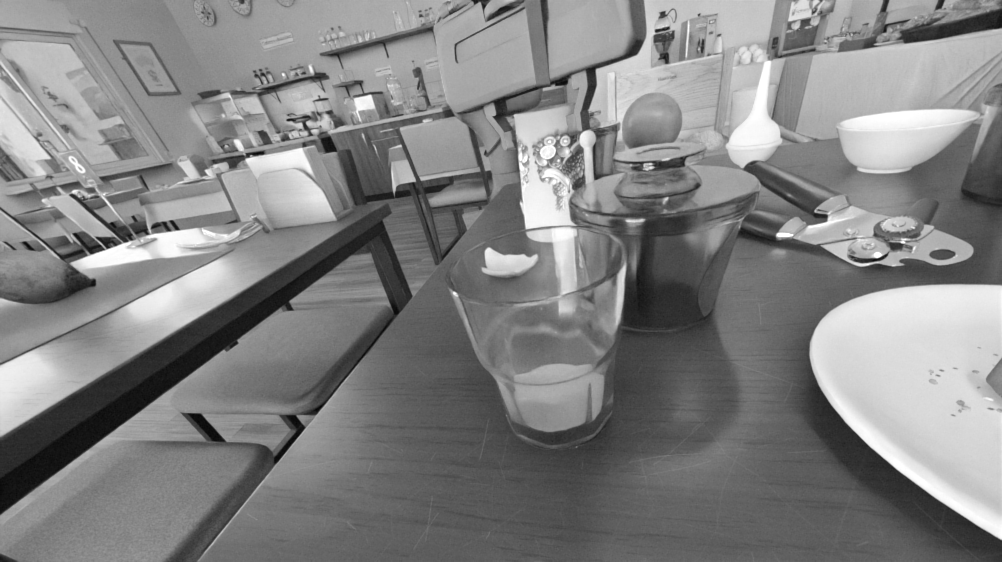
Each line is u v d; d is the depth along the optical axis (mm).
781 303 228
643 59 3843
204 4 4186
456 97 360
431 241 2307
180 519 508
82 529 523
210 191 2285
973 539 112
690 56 3544
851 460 138
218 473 569
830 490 130
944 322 176
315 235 593
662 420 168
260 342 923
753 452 148
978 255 235
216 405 742
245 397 731
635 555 124
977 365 153
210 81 4703
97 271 641
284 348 875
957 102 1926
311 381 738
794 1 3140
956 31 1860
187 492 547
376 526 148
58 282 504
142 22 4036
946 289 185
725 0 3479
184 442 651
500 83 327
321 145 4285
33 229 2776
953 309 179
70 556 488
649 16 3635
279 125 4888
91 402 296
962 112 364
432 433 186
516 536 136
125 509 540
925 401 143
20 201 3122
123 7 3877
